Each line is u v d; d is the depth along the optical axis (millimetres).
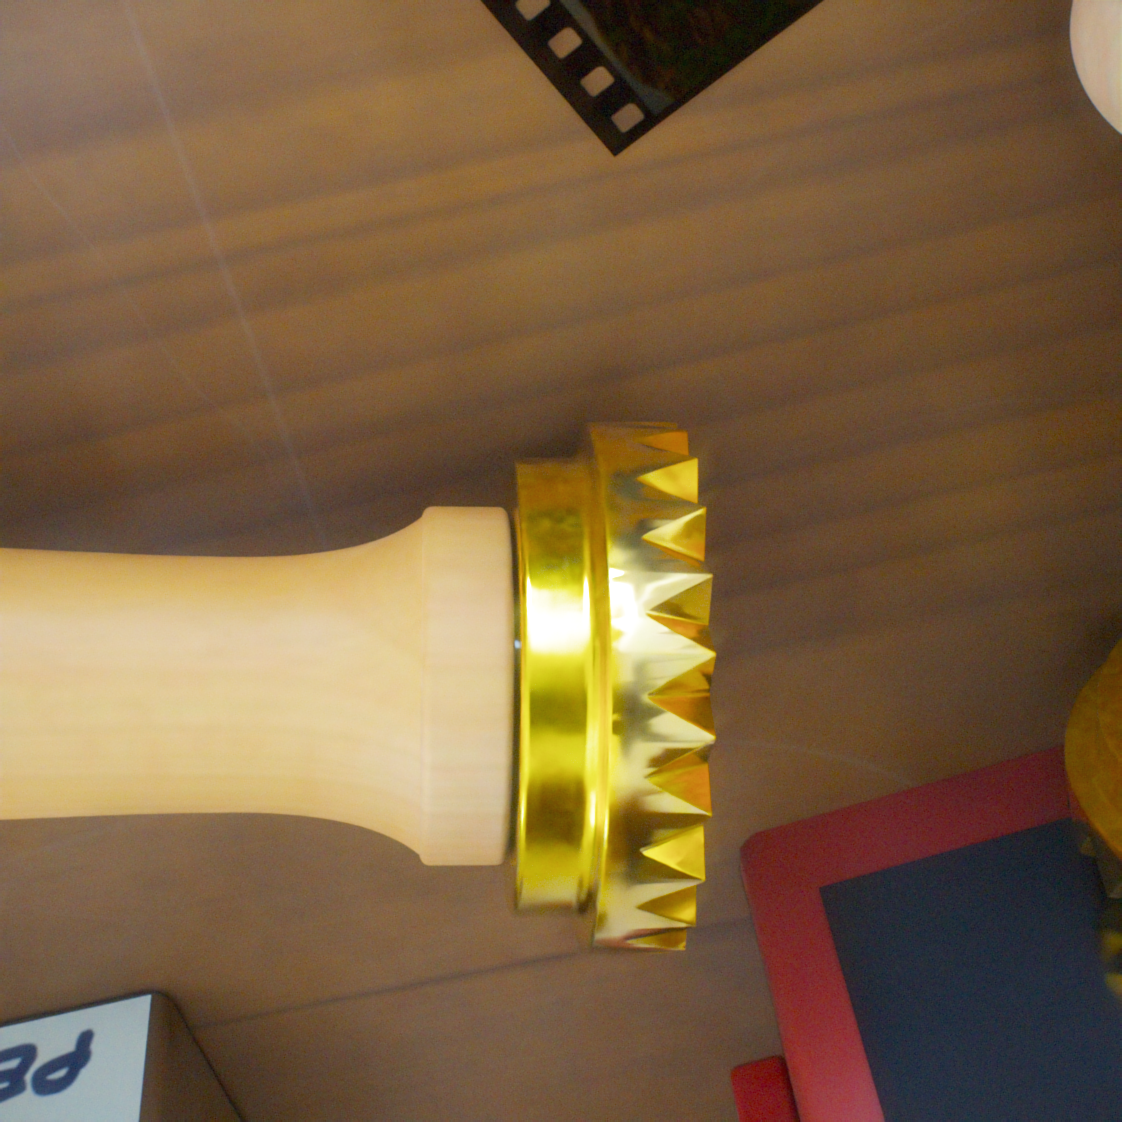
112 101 165
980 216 180
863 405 193
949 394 193
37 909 229
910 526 203
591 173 174
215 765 166
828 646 213
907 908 215
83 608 166
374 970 241
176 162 169
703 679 155
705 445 194
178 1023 240
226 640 165
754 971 248
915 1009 204
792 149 174
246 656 165
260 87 166
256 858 227
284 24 162
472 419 190
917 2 166
